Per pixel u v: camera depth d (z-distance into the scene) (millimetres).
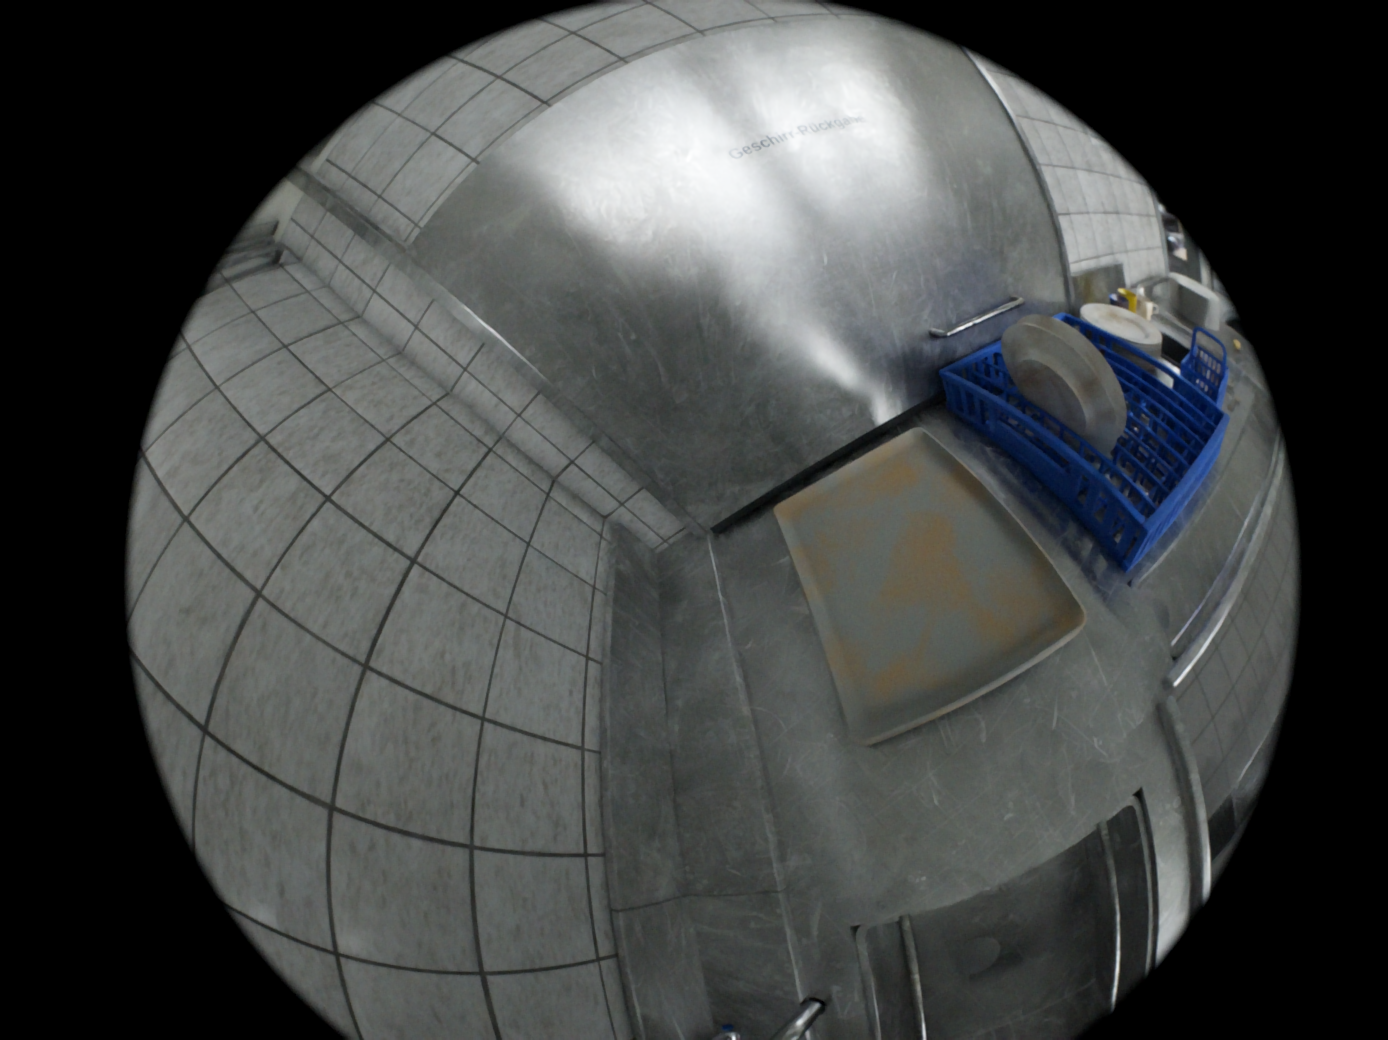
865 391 556
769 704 497
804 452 651
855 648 431
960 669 329
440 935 113
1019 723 268
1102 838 113
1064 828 160
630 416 548
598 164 204
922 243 315
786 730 458
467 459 456
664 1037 139
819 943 246
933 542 429
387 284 242
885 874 268
